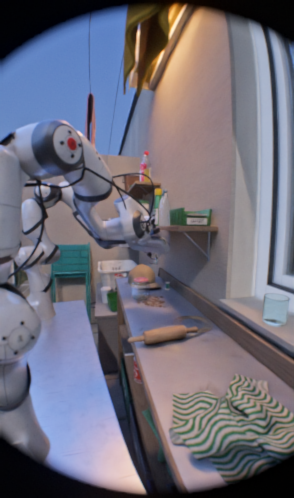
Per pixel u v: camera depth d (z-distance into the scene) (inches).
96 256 97.29
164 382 19.10
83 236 94.89
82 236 94.78
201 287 38.79
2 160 12.40
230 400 15.68
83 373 26.93
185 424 13.75
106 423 19.36
